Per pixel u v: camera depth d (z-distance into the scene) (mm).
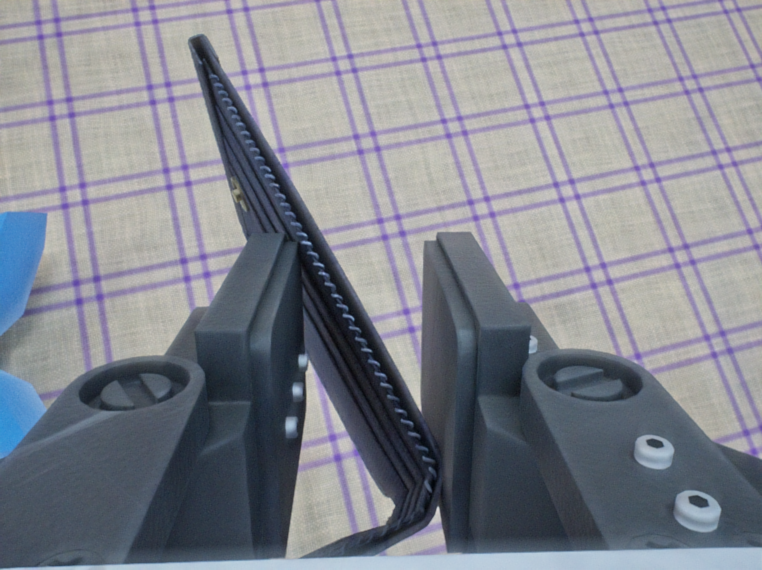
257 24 256
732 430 229
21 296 194
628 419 53
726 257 250
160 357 63
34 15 246
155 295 219
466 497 73
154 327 216
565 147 256
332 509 205
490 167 249
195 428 55
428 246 95
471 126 254
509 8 274
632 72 271
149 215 227
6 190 224
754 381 235
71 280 217
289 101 248
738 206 257
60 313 213
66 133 233
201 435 57
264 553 73
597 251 244
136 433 51
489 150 252
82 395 58
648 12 282
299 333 97
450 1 271
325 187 239
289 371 83
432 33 265
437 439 85
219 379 65
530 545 62
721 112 270
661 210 253
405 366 222
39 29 244
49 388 206
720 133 267
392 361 86
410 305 229
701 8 286
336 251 231
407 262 233
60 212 224
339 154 243
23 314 212
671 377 232
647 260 245
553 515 59
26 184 225
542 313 234
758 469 55
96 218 225
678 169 259
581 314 235
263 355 66
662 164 259
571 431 51
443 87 258
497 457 62
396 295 229
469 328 68
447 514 76
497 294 73
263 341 66
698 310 241
